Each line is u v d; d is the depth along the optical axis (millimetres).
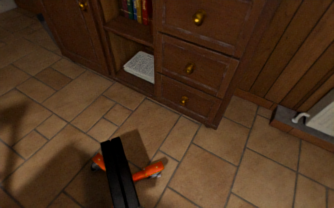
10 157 939
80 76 1346
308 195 869
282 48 906
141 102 1207
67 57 1371
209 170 930
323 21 755
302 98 1030
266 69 1023
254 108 1203
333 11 718
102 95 1235
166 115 1143
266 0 479
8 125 1060
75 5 896
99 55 1090
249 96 1210
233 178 910
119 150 731
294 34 839
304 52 868
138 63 1215
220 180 900
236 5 529
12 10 1977
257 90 1148
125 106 1180
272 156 990
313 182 908
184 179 897
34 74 1343
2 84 1267
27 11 1972
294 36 845
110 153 722
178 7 627
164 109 1173
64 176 888
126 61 1263
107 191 851
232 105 1213
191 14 619
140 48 1348
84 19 942
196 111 975
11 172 892
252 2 500
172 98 1009
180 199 839
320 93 958
